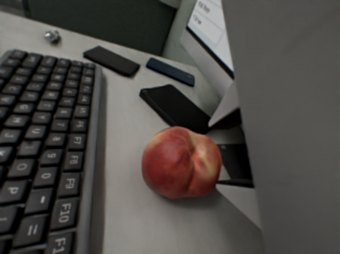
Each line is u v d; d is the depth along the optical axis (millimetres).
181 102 330
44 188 136
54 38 321
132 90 318
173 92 346
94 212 154
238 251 183
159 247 155
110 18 690
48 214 126
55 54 300
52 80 222
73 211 128
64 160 158
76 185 141
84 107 207
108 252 138
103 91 281
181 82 433
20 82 199
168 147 150
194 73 524
